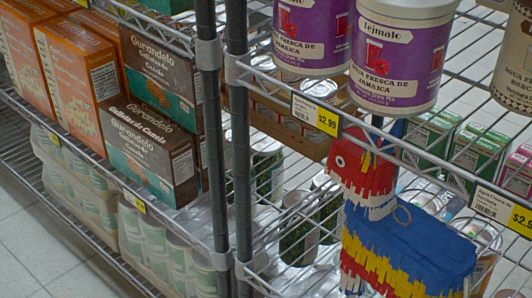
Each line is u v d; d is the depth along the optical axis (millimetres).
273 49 661
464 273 696
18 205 1725
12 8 1152
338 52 630
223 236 928
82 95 1075
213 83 752
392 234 740
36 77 1193
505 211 504
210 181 859
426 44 536
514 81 578
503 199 500
